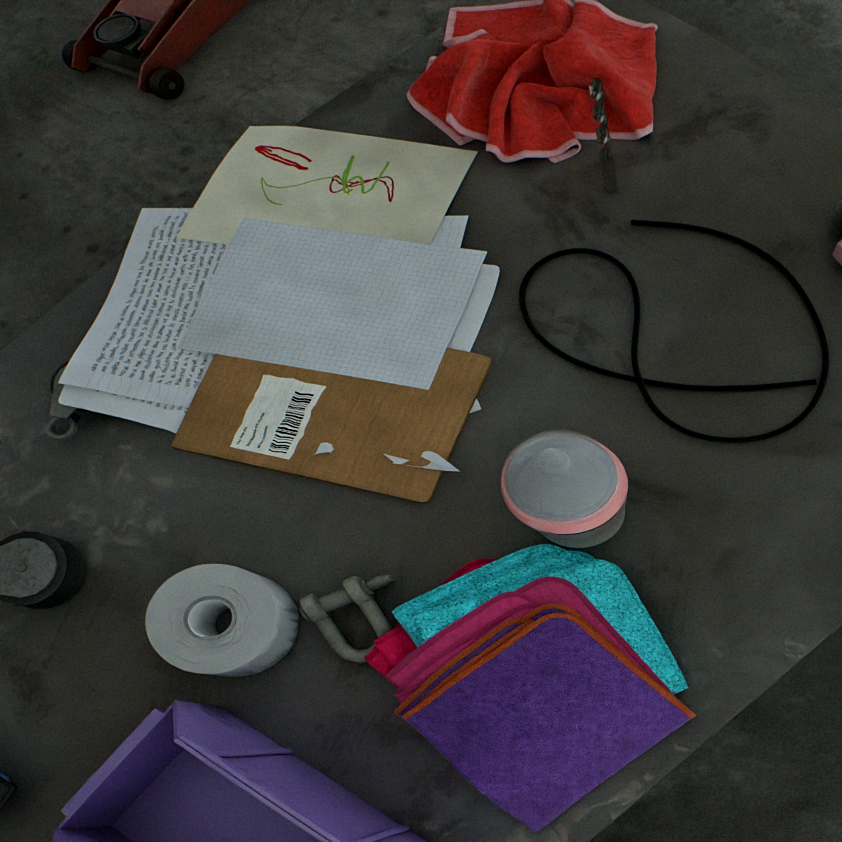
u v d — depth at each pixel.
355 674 0.646
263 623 0.611
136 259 0.679
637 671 0.617
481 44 0.645
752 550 0.655
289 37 1.617
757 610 0.651
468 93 0.661
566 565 0.634
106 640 0.649
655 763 0.640
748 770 1.473
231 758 0.549
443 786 0.638
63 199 1.581
